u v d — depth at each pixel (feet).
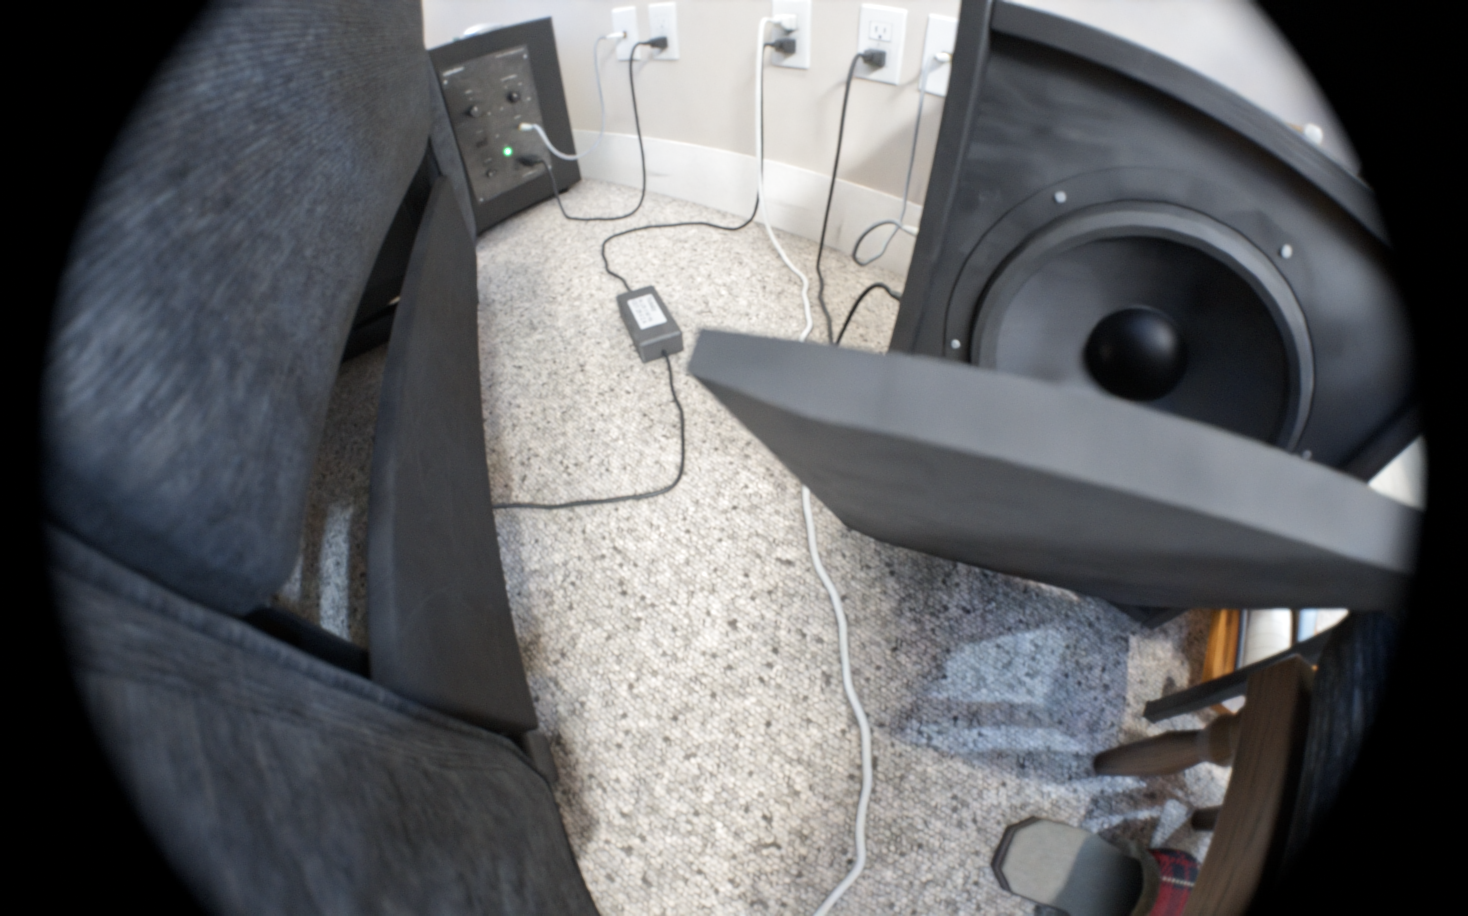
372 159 0.699
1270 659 0.598
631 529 1.496
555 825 0.688
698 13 1.901
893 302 2.202
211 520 0.253
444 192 1.563
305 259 0.434
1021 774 0.979
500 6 2.515
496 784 0.567
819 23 1.629
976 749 1.043
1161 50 0.827
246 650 0.265
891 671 1.201
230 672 0.225
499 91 2.240
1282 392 0.539
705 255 2.490
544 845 0.582
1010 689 1.132
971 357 1.072
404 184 1.093
